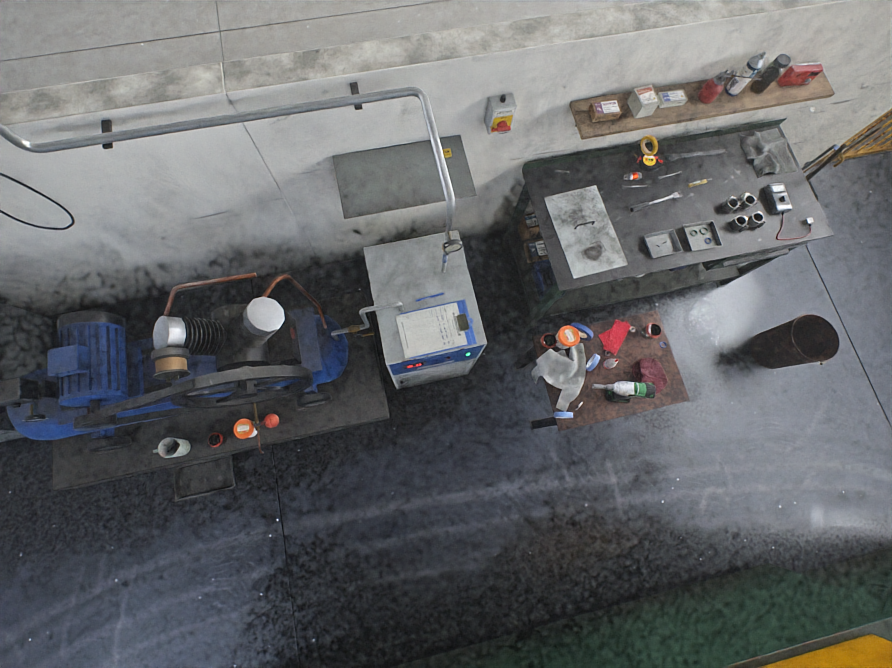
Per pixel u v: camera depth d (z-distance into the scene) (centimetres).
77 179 179.8
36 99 151.1
